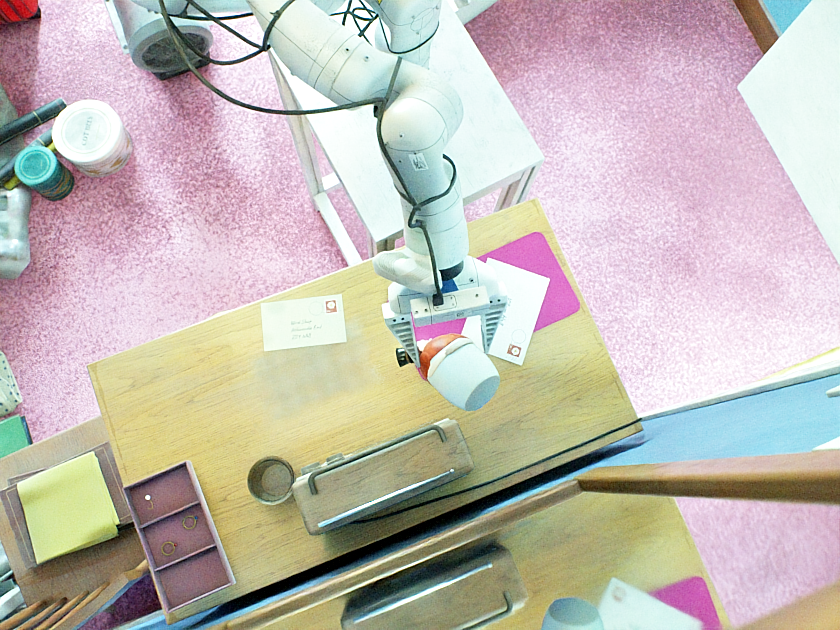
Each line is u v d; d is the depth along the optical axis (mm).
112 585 1147
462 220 831
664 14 2379
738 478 460
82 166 2126
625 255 2195
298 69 734
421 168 743
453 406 1221
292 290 1257
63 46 2296
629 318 2152
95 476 1502
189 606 1142
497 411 1221
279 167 2226
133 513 1113
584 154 2263
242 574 1155
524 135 1337
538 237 1287
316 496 1034
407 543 1154
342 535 1172
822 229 2205
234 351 1232
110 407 1206
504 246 1281
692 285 2179
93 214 2179
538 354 1244
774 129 2230
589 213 2220
